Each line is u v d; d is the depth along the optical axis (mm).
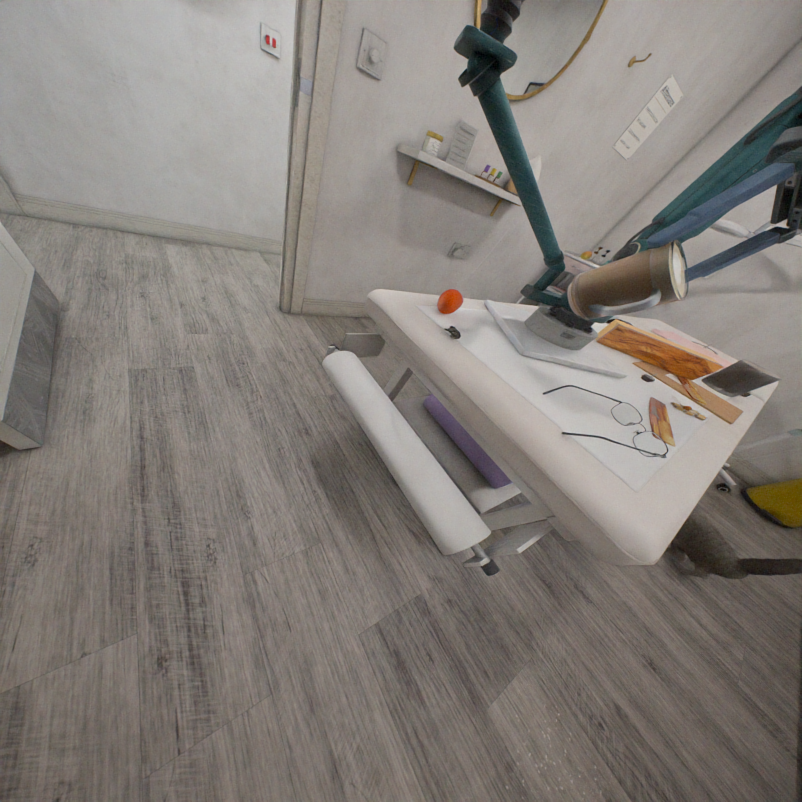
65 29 1104
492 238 1707
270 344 1332
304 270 1392
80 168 1430
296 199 1117
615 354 716
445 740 562
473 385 388
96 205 1571
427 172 1223
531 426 347
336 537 782
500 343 521
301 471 897
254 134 1568
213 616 590
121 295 1258
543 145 1319
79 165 1420
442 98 1018
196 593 608
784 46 1354
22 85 1172
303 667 576
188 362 1089
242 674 543
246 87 1409
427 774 523
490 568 353
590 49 1062
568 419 387
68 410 811
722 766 671
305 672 571
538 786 555
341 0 744
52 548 590
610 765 611
